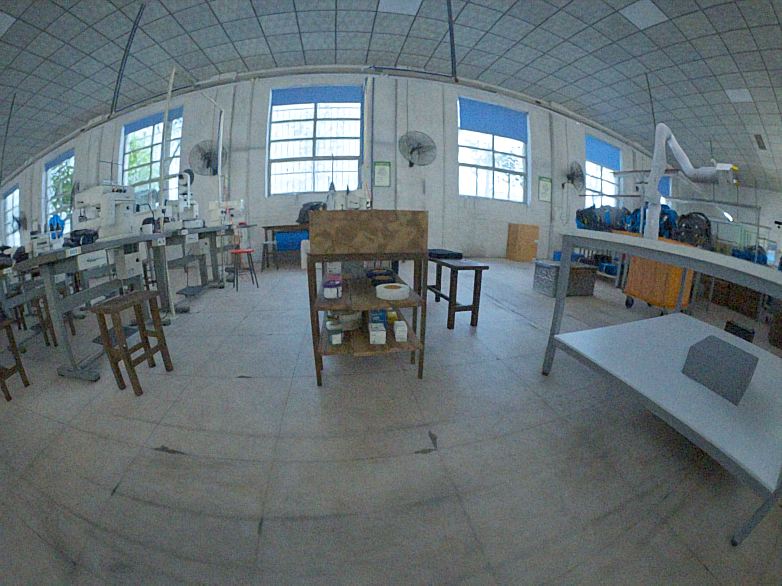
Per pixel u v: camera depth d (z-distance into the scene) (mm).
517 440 871
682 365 782
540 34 2692
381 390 1221
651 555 293
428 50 3790
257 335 1769
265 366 1381
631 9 1289
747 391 453
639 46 1916
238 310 2272
